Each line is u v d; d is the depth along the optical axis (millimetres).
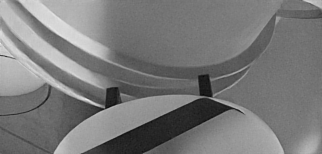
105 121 198
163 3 294
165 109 195
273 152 192
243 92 504
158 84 335
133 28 305
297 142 453
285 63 494
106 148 168
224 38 322
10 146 511
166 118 185
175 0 293
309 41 491
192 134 185
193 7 297
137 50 314
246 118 199
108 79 327
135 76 327
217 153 180
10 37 339
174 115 187
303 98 468
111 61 310
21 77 424
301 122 459
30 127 536
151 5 295
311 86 469
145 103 200
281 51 502
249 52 358
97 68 324
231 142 185
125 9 299
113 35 309
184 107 193
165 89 339
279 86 486
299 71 482
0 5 329
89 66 325
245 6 307
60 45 322
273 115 476
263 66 505
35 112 548
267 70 501
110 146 169
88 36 313
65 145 201
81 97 336
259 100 491
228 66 343
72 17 310
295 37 501
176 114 188
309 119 456
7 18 325
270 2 318
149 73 315
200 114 189
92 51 309
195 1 294
